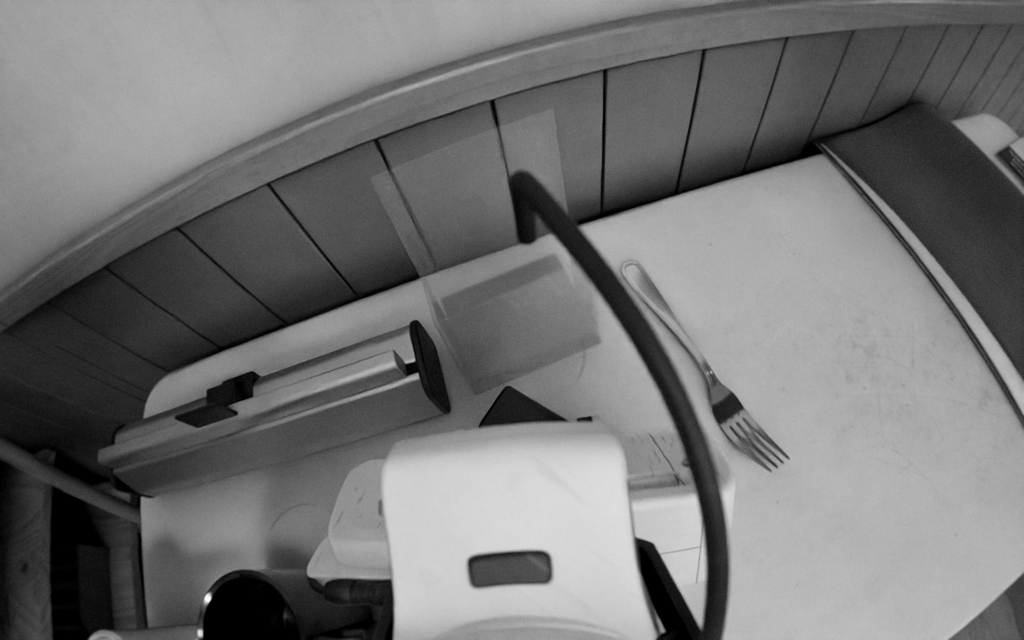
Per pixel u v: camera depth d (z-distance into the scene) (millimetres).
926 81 384
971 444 259
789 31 292
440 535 105
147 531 326
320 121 266
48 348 340
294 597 210
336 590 161
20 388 368
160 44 195
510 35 270
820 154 419
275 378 313
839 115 408
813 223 377
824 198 389
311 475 336
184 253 321
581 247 87
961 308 308
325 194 327
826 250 362
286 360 390
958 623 202
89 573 500
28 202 226
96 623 467
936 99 418
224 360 400
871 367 307
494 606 103
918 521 246
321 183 317
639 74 314
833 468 279
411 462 109
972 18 295
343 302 448
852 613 229
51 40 158
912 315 319
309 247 368
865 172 391
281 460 329
